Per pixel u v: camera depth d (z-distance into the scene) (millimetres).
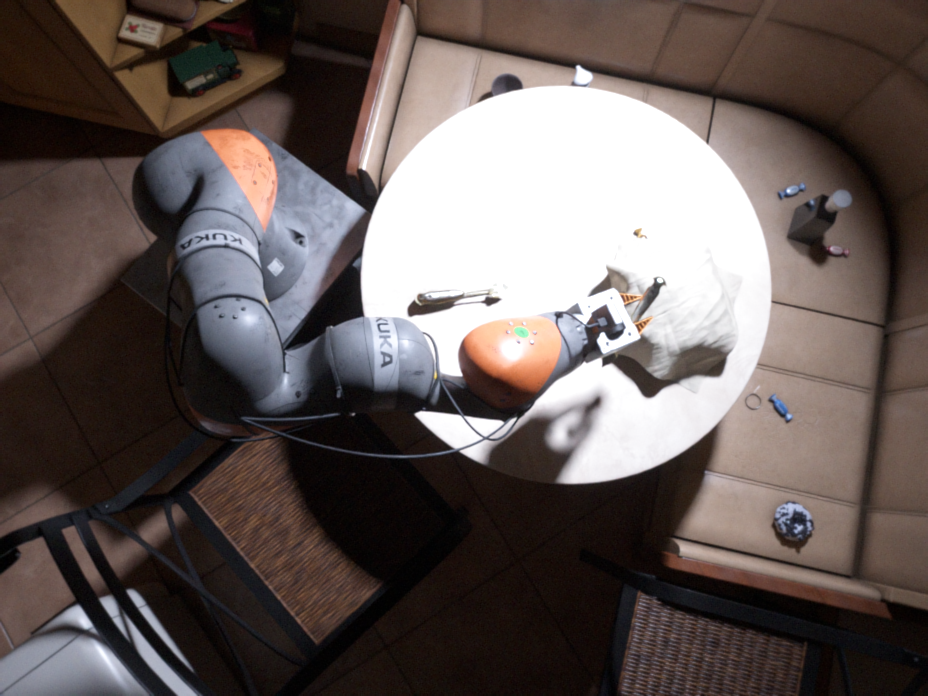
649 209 1509
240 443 1714
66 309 2224
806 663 1640
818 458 1708
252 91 2310
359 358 1035
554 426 1434
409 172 1519
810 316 1766
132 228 2267
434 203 1508
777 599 2096
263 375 1002
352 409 1068
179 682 1747
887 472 1657
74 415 2173
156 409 2176
